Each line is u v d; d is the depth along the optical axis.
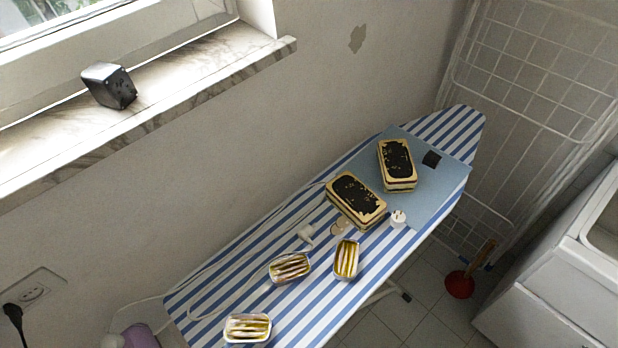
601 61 0.951
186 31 0.702
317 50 0.816
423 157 1.078
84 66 0.592
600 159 1.186
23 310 0.646
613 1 0.932
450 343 1.545
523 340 1.272
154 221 0.763
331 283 0.846
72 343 0.803
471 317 1.609
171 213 0.786
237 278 0.865
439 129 1.150
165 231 0.807
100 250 0.704
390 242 0.906
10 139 0.562
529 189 1.482
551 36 1.089
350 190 0.943
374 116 1.221
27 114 0.591
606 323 0.958
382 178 1.013
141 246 0.780
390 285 1.700
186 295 0.845
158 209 0.751
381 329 1.596
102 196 0.635
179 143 0.689
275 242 0.922
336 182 0.962
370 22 0.896
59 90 0.604
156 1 0.614
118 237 0.717
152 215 0.749
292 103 0.863
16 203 0.506
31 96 0.564
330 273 0.862
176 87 0.625
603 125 1.016
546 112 1.238
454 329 1.580
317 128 1.008
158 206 0.746
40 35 0.548
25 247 0.587
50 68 0.560
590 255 0.878
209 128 0.721
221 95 0.693
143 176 0.673
